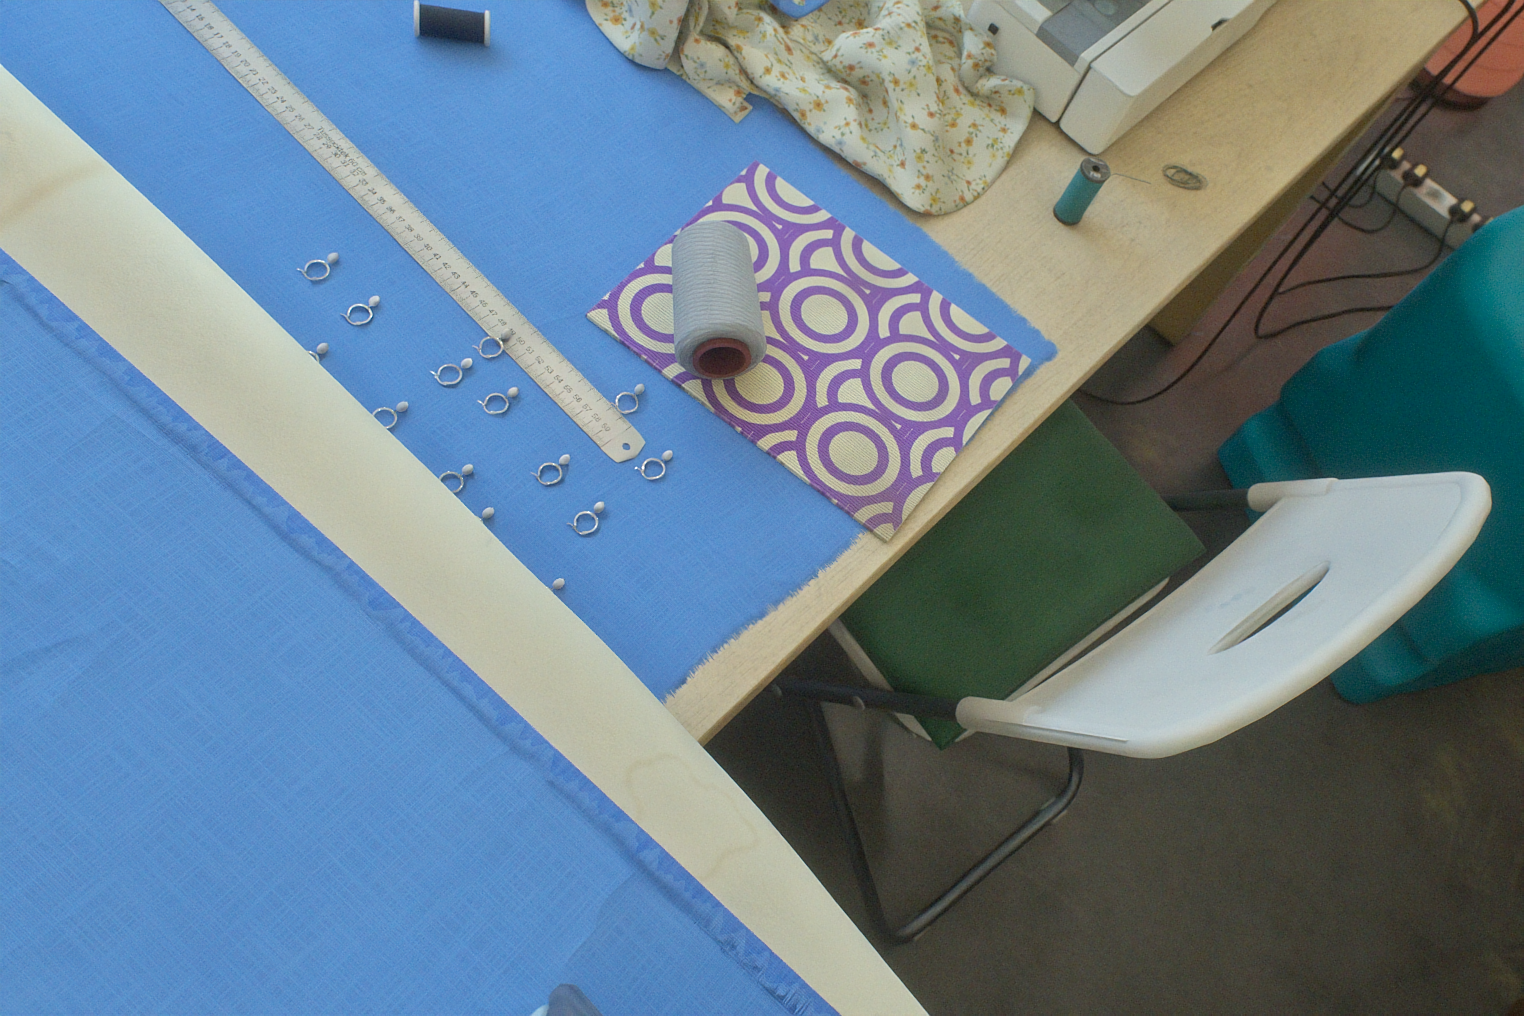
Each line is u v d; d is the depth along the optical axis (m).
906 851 1.634
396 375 0.929
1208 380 2.110
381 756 0.649
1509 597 1.642
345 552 0.694
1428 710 1.913
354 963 0.605
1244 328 2.180
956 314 1.070
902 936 1.554
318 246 0.963
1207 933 1.678
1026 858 1.667
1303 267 2.276
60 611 0.647
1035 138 1.191
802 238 1.069
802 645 0.919
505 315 0.972
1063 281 1.120
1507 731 1.927
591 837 0.654
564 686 0.685
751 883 0.661
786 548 0.938
